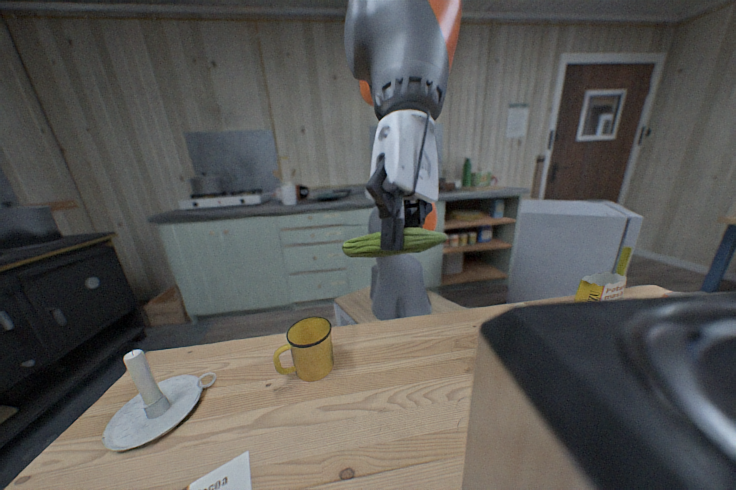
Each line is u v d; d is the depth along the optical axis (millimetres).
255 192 1992
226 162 2049
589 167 2546
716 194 2084
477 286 2184
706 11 2046
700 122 2137
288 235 1742
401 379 433
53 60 1703
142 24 1710
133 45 1743
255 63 1870
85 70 1743
